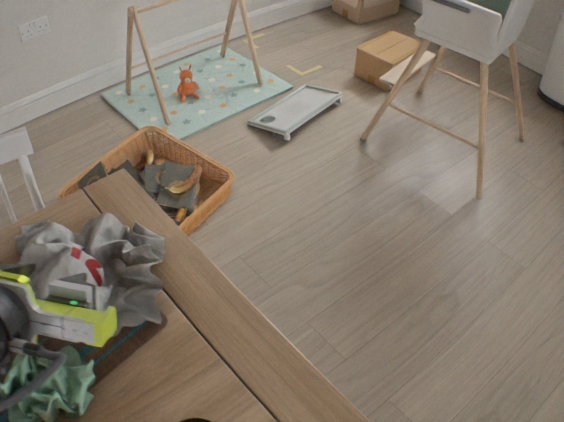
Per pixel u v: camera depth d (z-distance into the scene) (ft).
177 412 2.399
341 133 7.979
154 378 2.520
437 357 5.350
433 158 7.613
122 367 2.554
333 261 6.248
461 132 8.083
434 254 6.337
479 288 5.977
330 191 7.083
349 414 2.407
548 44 9.142
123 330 2.702
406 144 7.827
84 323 1.338
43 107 8.243
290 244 6.424
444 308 5.784
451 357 5.346
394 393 5.069
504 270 6.164
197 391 2.479
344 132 7.998
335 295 5.906
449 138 7.963
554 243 6.474
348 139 7.879
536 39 9.301
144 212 3.311
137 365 2.566
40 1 7.200
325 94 8.460
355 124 8.148
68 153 7.595
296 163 7.472
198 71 9.095
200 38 9.582
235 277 6.063
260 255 6.297
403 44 8.925
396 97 8.717
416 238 6.516
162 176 6.555
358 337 5.527
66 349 2.571
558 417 4.799
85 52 8.247
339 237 6.513
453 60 9.712
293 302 5.834
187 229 6.486
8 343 1.241
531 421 4.792
